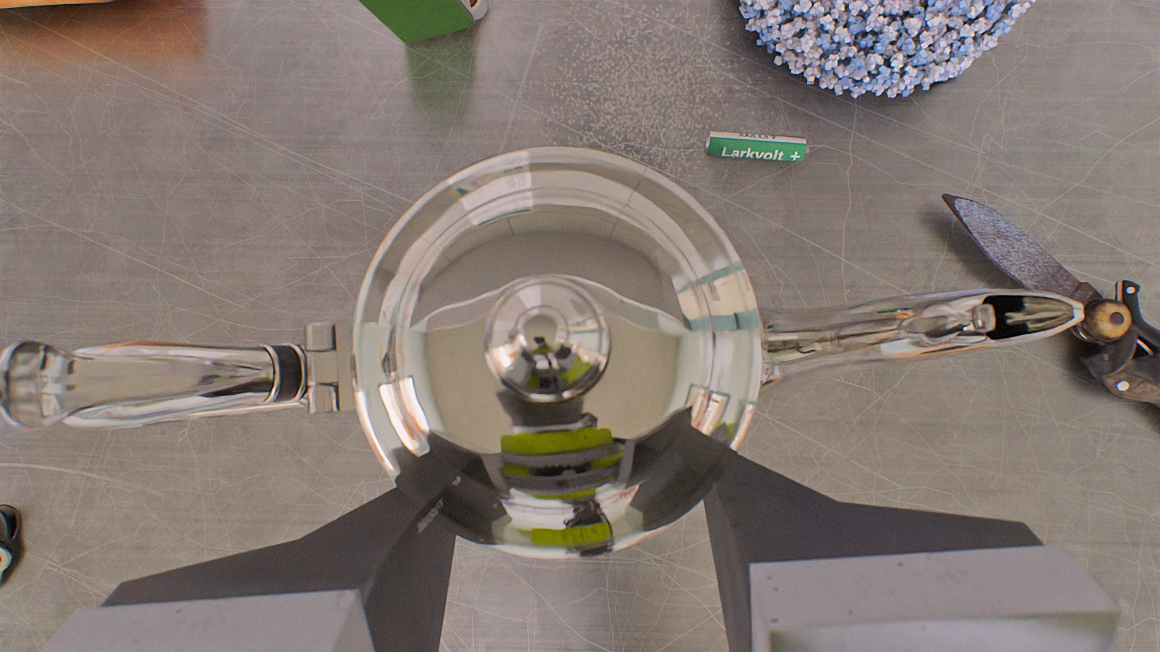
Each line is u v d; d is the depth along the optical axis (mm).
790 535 102
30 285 338
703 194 336
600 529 126
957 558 91
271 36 344
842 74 316
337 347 133
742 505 115
